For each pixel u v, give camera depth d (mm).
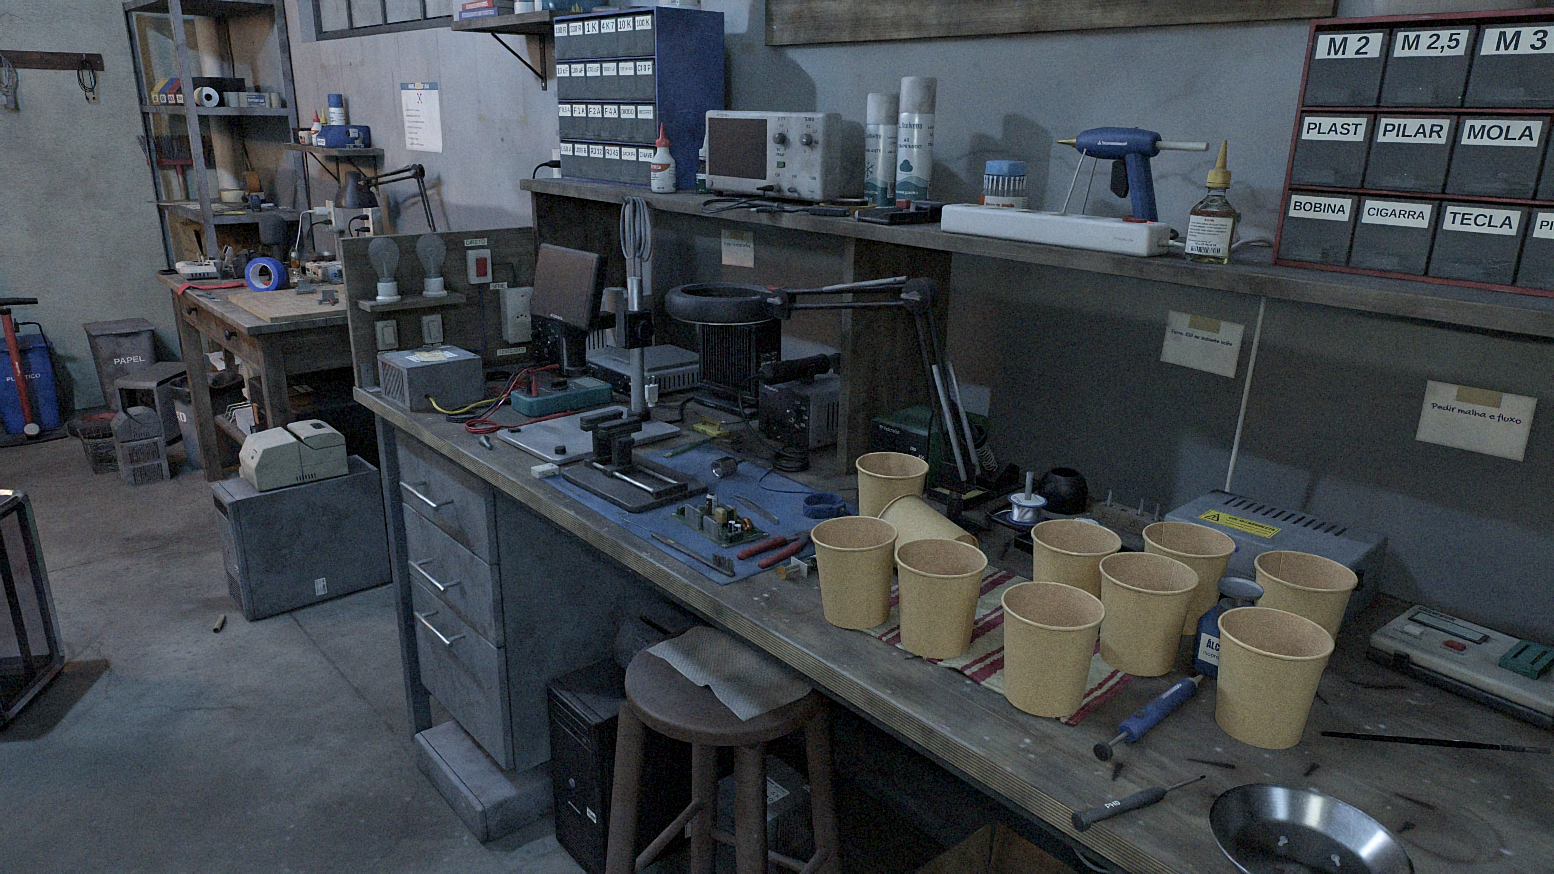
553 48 2572
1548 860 799
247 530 2788
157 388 4198
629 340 1762
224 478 3945
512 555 1858
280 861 1964
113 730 2362
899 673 1049
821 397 1691
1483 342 1169
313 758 2273
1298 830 807
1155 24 1373
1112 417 1555
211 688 2537
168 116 4743
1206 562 1099
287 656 2689
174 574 3142
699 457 1680
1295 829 808
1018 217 1265
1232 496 1307
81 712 2429
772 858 1705
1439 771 906
